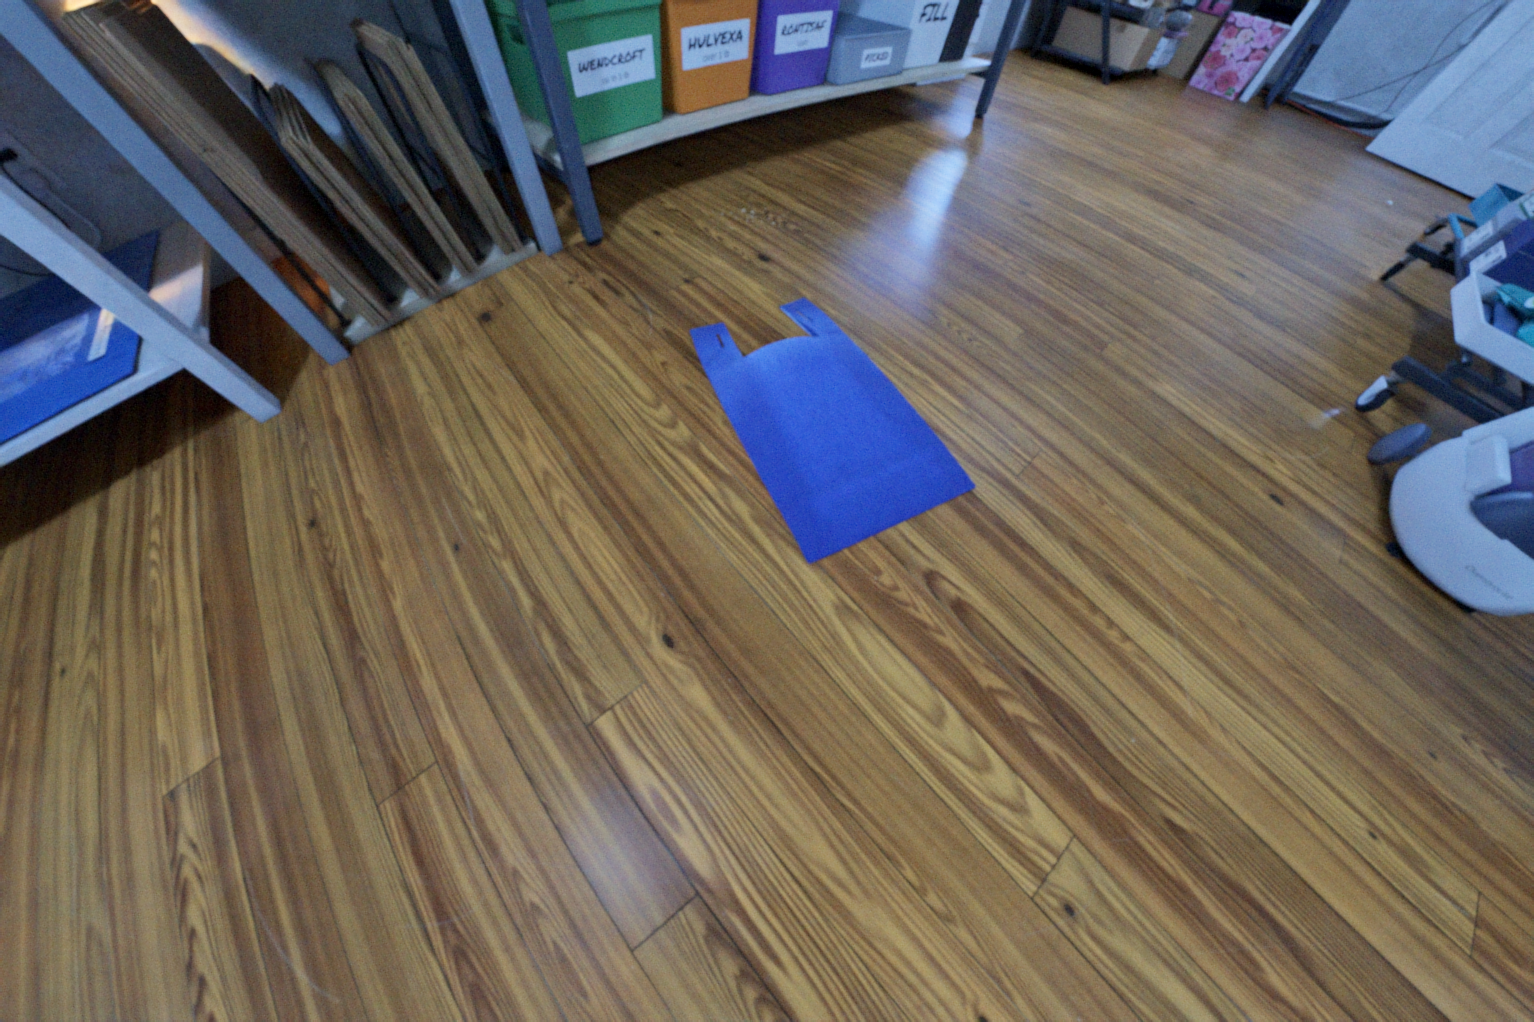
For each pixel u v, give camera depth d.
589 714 0.489
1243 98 2.145
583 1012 0.347
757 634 0.541
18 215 0.367
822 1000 0.357
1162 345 0.843
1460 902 0.363
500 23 0.783
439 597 0.552
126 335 0.579
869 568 0.585
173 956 0.338
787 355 0.734
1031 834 0.426
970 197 1.140
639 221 1.022
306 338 0.715
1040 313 0.873
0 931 0.328
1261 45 1.921
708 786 0.455
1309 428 0.738
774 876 0.412
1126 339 0.846
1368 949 0.350
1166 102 1.937
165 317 0.524
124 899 0.356
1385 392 0.718
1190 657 0.519
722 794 0.452
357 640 0.518
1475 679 0.489
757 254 0.943
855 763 0.468
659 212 1.045
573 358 0.774
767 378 0.718
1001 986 0.358
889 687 0.510
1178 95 2.053
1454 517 0.511
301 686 0.485
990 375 0.770
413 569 0.571
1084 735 0.476
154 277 0.686
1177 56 2.254
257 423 0.705
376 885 0.388
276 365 0.785
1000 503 0.636
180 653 0.495
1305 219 1.274
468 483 0.642
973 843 0.424
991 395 0.745
